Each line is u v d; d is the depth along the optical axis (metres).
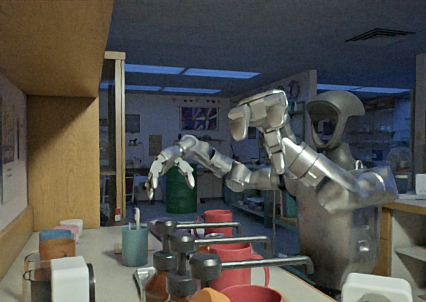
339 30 3.827
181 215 6.835
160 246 1.100
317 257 0.961
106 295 0.734
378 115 9.102
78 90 1.169
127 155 8.249
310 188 0.976
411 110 5.174
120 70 2.440
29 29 0.569
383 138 8.957
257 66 5.510
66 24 0.546
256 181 1.145
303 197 0.993
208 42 4.259
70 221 1.215
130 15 3.392
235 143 8.635
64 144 1.310
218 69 5.719
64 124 1.308
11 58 0.752
